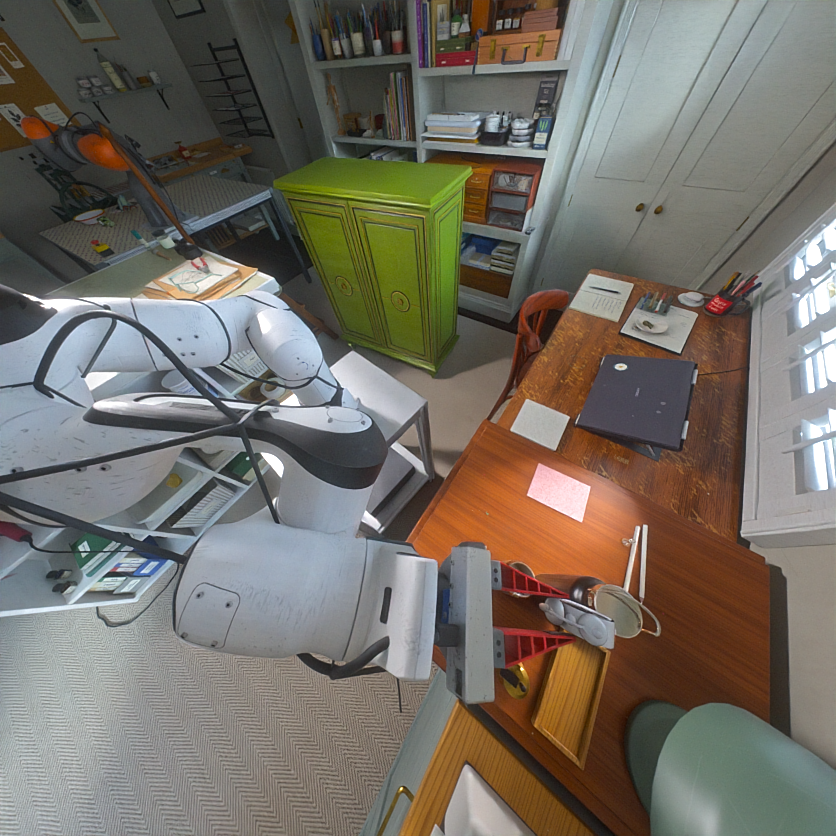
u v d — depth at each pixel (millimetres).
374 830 669
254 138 2776
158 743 1014
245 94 2455
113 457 185
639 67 1205
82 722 1063
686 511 687
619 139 1392
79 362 320
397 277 1337
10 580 983
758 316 1002
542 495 658
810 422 626
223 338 435
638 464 765
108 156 1470
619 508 631
